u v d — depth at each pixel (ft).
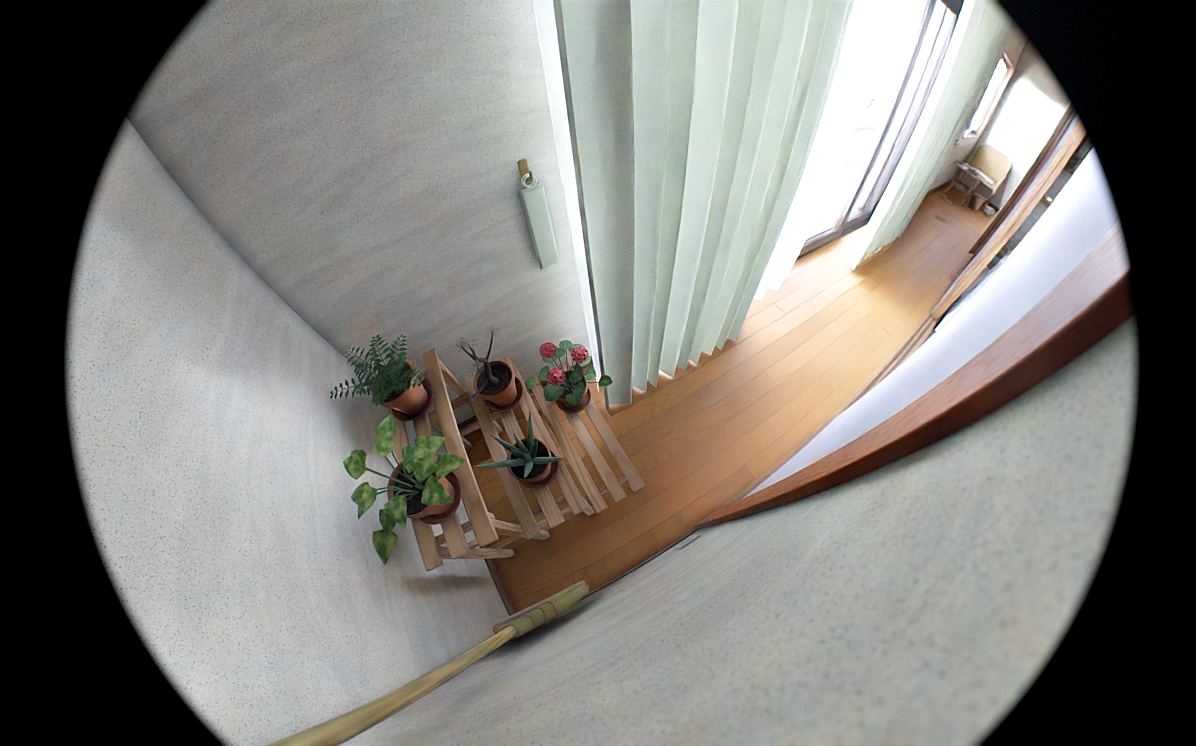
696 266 2.944
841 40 1.573
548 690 0.721
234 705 0.381
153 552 0.429
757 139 2.023
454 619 2.087
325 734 0.336
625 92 1.363
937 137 3.465
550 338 4.070
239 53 0.690
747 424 4.299
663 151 1.794
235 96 0.829
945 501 0.379
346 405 2.299
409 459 1.625
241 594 0.699
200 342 0.986
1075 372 0.230
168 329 0.789
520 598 3.275
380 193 1.815
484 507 2.112
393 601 1.601
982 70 2.414
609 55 1.212
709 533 2.497
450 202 2.167
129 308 0.577
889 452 0.778
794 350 4.907
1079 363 0.229
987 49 2.021
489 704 0.753
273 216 1.442
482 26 1.323
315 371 2.031
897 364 4.561
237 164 1.080
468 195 2.204
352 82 1.199
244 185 1.188
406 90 1.414
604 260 2.441
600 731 0.391
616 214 2.064
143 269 0.661
